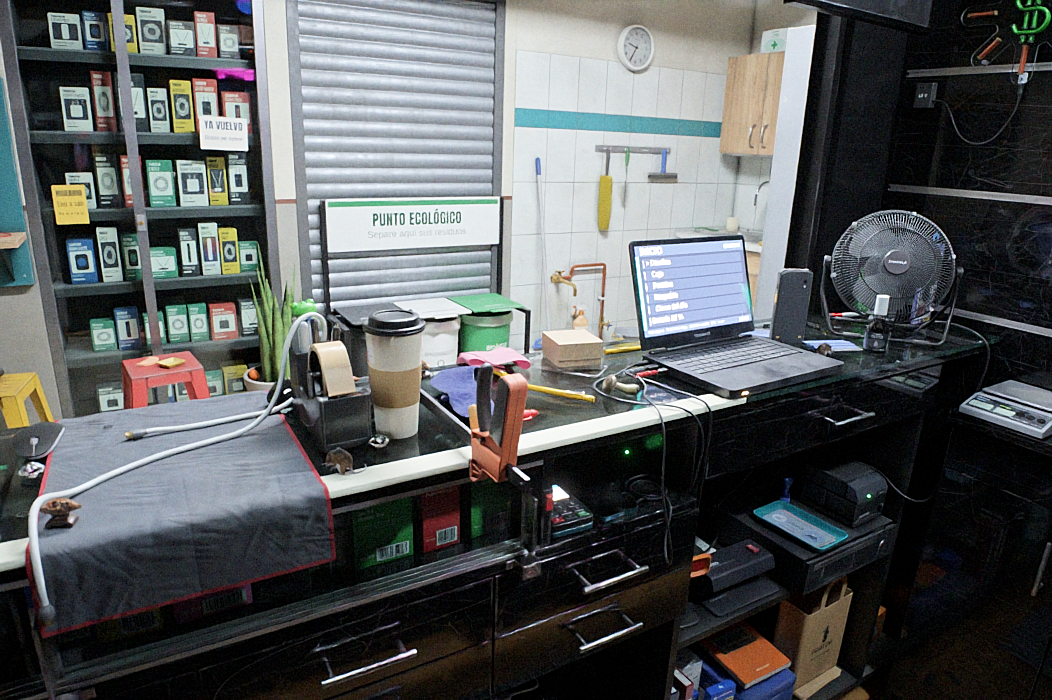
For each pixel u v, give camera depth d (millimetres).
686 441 1134
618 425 981
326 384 864
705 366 1206
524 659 1017
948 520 1510
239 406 1003
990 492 1422
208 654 752
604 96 3903
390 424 904
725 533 1593
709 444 1103
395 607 871
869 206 1754
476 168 3646
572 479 1162
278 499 741
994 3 1470
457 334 3516
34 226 2678
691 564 1168
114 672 704
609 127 3978
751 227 4567
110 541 656
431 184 3536
